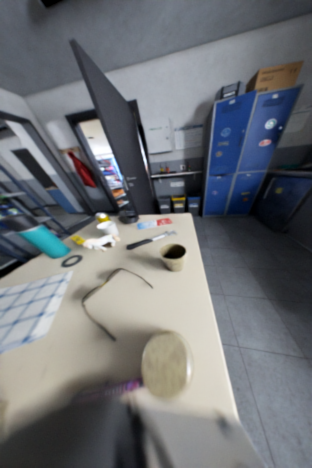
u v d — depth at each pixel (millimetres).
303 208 1152
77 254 479
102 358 200
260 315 715
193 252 424
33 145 2041
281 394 471
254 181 1582
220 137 1290
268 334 635
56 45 1039
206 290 291
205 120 1537
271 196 1525
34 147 2062
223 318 719
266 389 484
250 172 1515
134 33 1010
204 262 1146
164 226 638
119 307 274
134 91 1443
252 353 578
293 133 1511
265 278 933
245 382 504
